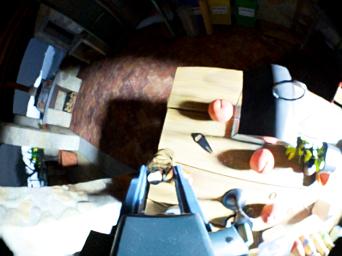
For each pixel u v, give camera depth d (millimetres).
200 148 419
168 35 1551
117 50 2020
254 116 169
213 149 399
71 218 332
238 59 1067
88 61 2705
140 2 2575
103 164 1744
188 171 407
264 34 864
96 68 2444
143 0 2537
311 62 527
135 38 1927
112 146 1683
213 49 1208
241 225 173
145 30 1851
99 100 2041
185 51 1371
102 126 1863
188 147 438
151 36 1721
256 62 967
